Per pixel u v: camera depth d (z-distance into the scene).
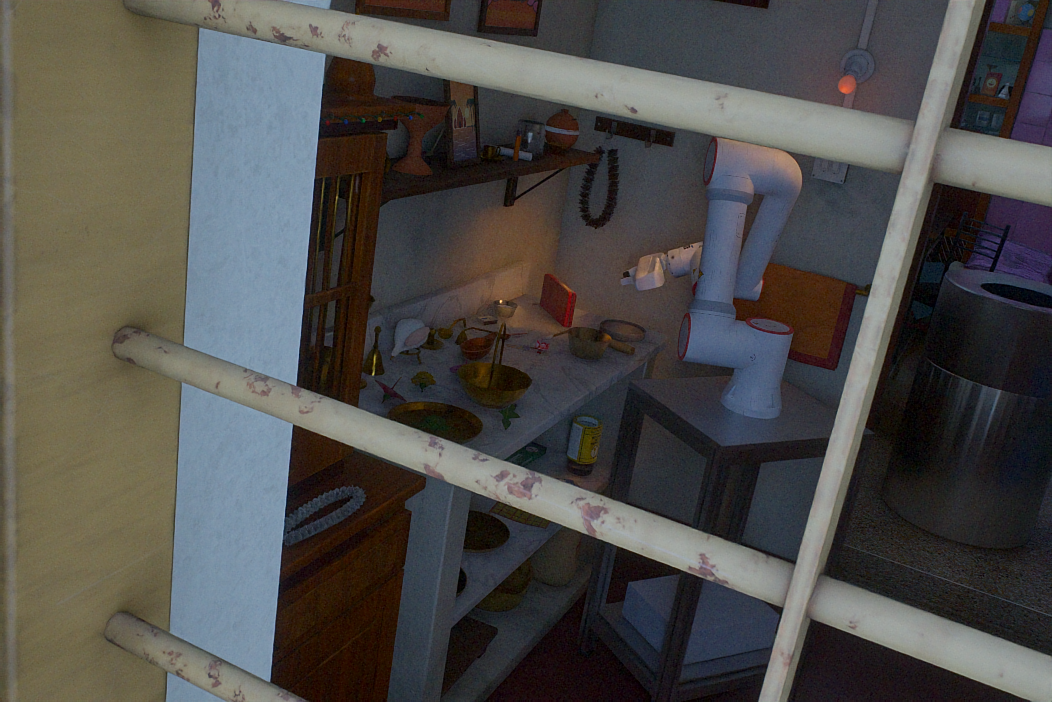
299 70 0.474
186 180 0.359
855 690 2.923
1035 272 7.027
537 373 2.585
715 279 2.487
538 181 3.164
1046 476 3.879
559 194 3.336
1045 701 0.243
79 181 0.319
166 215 0.355
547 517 0.291
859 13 2.883
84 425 0.348
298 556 1.637
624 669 2.846
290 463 1.723
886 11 2.852
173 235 0.361
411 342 2.468
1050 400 3.719
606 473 3.102
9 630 0.346
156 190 0.348
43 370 0.326
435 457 0.302
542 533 2.699
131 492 0.378
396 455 0.308
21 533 0.337
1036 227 7.085
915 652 0.254
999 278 4.064
